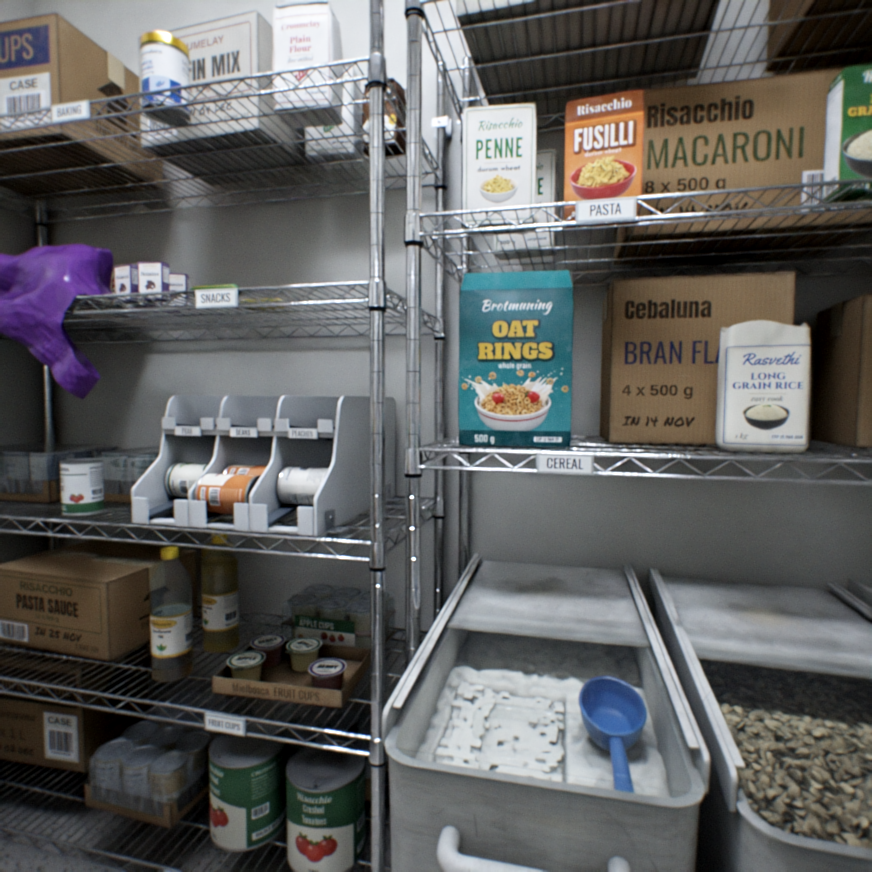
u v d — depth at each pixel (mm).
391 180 1344
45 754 1345
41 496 1244
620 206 782
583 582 1135
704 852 679
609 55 1017
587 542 1281
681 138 942
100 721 1368
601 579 1155
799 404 817
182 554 1402
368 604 1275
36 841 1329
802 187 733
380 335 888
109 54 1235
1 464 1290
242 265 1456
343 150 1206
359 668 1116
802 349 811
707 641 857
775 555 1186
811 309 1142
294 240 1416
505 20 916
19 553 1560
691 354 972
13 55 1134
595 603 1017
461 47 1283
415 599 899
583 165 879
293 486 1037
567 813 549
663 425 988
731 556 1208
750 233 952
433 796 580
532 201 896
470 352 927
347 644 1229
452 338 1330
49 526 1616
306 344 1425
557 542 1298
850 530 1149
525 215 898
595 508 1272
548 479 1295
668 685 690
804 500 1166
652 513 1243
